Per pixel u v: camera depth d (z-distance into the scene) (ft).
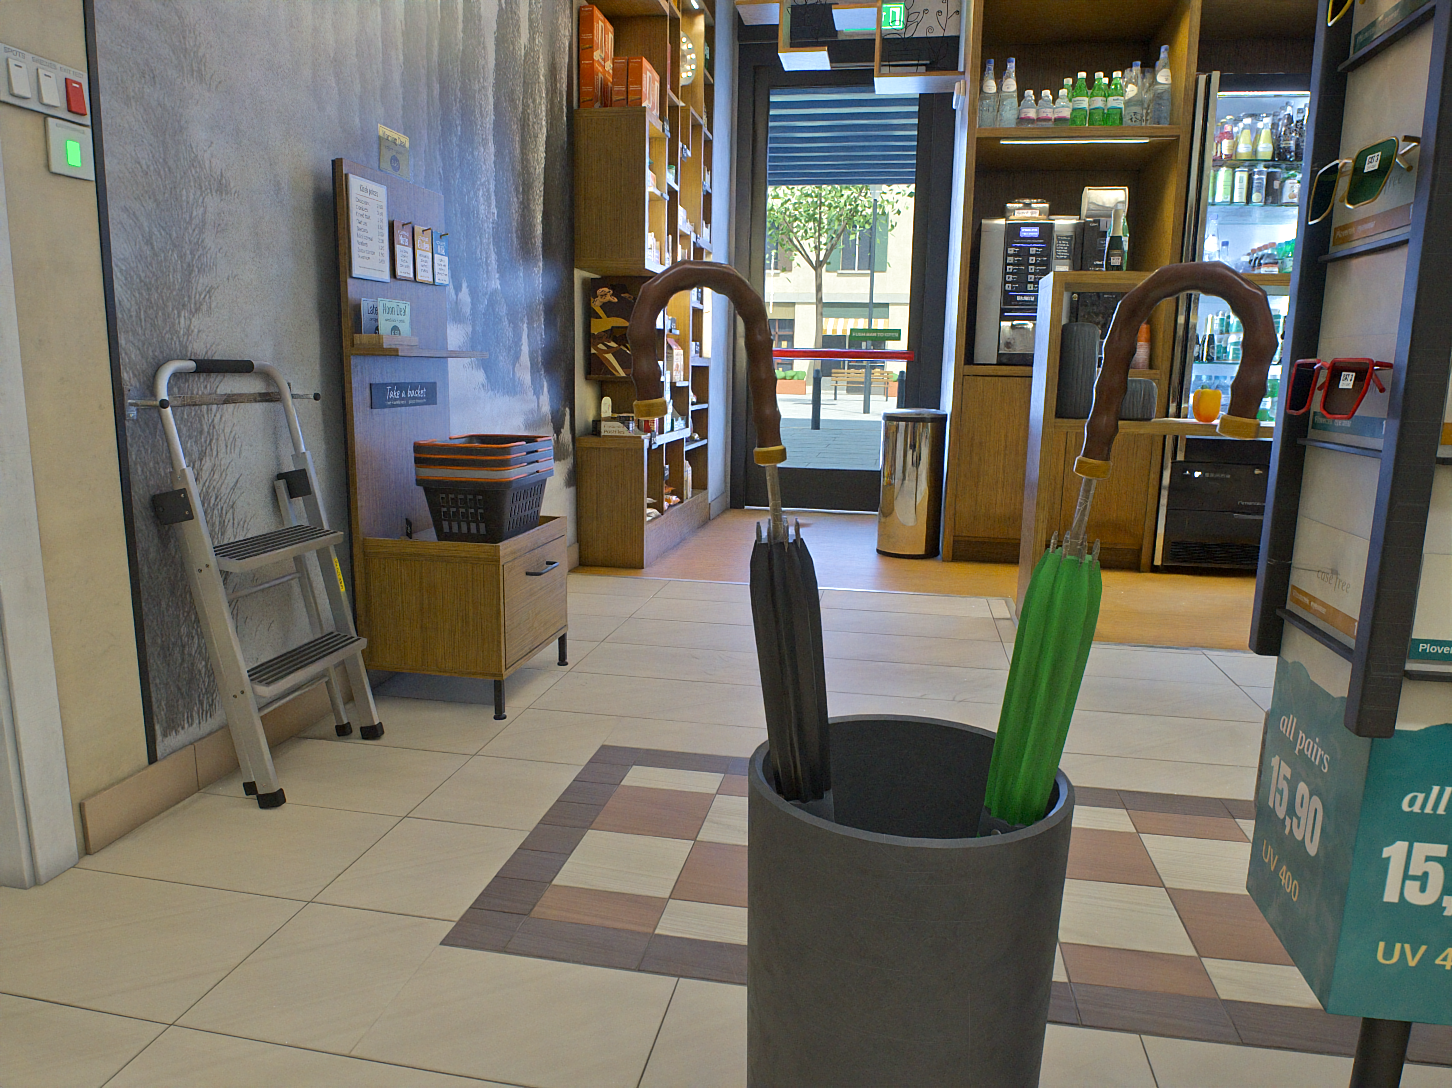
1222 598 12.385
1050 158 14.531
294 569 7.246
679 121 14.274
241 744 6.095
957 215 15.101
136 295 5.582
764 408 2.421
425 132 8.821
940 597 12.176
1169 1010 4.265
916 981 2.416
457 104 9.406
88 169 5.153
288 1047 3.932
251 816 5.955
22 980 4.289
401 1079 3.776
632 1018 4.174
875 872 2.381
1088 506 2.332
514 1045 3.986
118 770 5.634
